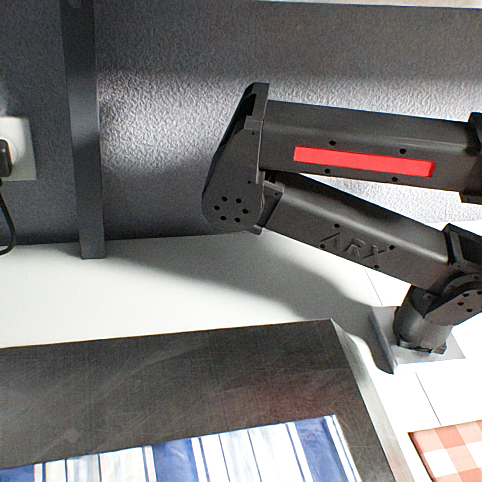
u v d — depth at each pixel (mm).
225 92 674
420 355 670
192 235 817
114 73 632
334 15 636
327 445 491
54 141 673
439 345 668
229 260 773
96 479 446
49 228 758
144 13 594
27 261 732
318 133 511
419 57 693
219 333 615
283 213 572
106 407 539
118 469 453
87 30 547
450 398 654
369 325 719
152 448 468
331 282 765
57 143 676
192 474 456
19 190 709
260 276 758
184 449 470
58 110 648
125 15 592
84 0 528
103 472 450
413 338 663
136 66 631
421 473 585
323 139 512
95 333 664
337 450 490
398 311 684
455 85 731
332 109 537
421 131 517
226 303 718
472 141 509
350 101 716
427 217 888
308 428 500
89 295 703
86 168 650
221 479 456
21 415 524
